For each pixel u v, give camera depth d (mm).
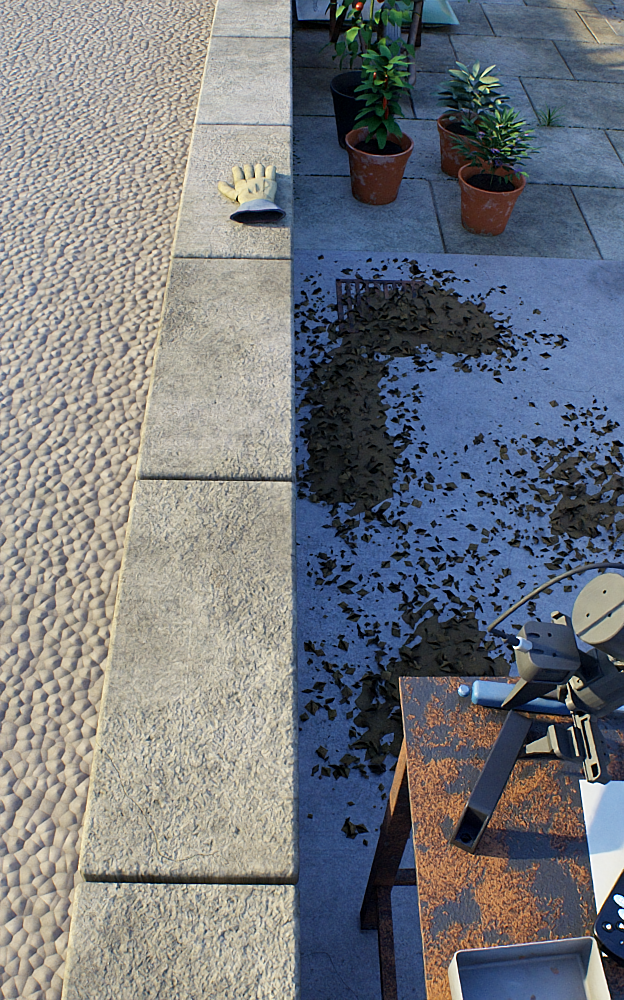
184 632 1211
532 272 2723
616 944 730
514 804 845
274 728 1120
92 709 1689
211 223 1910
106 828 1024
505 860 808
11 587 1873
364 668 1763
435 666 1763
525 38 4107
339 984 1368
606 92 3706
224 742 1104
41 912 1431
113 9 4207
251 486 1395
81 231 2811
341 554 1953
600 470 2150
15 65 3717
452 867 803
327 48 3894
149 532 1326
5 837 1514
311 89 3581
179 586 1262
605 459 2177
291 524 1347
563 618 869
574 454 2189
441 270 2708
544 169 3186
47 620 1821
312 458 2144
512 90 3660
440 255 2765
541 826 831
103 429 2203
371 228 2857
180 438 1462
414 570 1931
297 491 2074
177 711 1131
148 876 996
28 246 2746
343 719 1686
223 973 921
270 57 2550
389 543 1979
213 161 2101
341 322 2500
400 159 2825
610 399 2334
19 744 1634
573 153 3287
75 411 2244
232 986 913
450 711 911
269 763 1087
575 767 873
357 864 1500
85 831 1022
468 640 1802
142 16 4143
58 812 1550
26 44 3884
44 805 1557
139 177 3056
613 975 740
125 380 2329
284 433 1478
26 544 1952
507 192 2710
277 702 1144
